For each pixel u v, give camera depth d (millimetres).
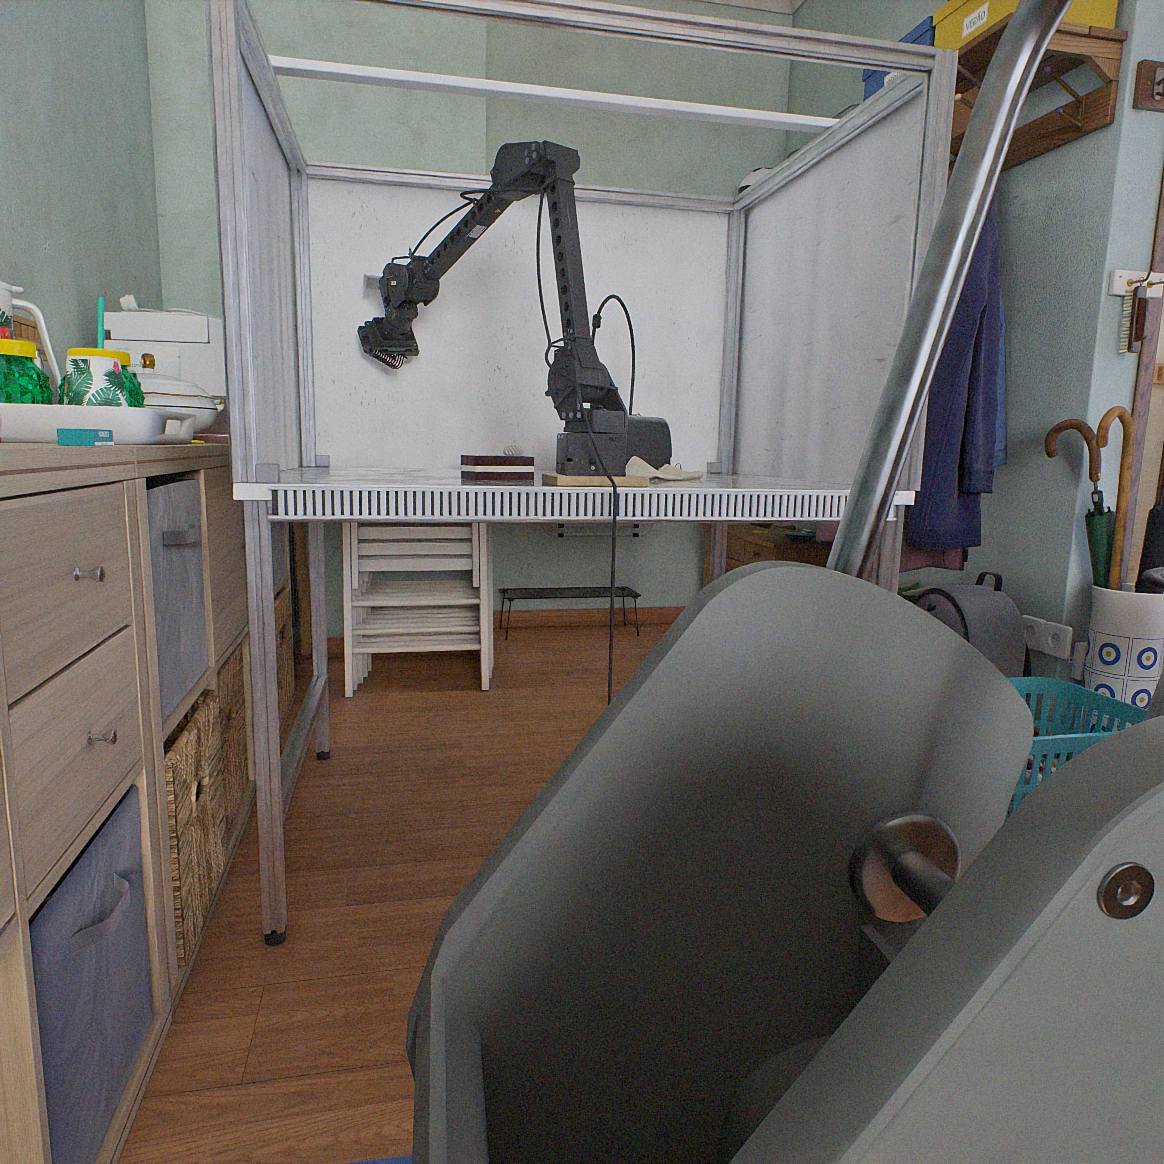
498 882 357
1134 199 1917
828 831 380
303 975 1218
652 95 3323
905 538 2195
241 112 1099
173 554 1207
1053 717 2113
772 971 388
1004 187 2243
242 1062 1045
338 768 1989
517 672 2860
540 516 1221
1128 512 2043
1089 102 1946
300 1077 1023
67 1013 791
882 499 410
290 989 1186
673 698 356
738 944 382
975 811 392
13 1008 687
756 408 1999
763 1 3335
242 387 1143
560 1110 381
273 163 1599
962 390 1888
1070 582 2055
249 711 1789
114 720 914
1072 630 2081
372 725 2295
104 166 2155
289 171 1829
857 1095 150
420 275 1660
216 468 1467
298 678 2731
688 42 1200
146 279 2511
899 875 376
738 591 353
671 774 362
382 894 1440
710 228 2063
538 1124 380
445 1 1109
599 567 3602
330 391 1942
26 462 699
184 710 1215
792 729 368
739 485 1425
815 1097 157
